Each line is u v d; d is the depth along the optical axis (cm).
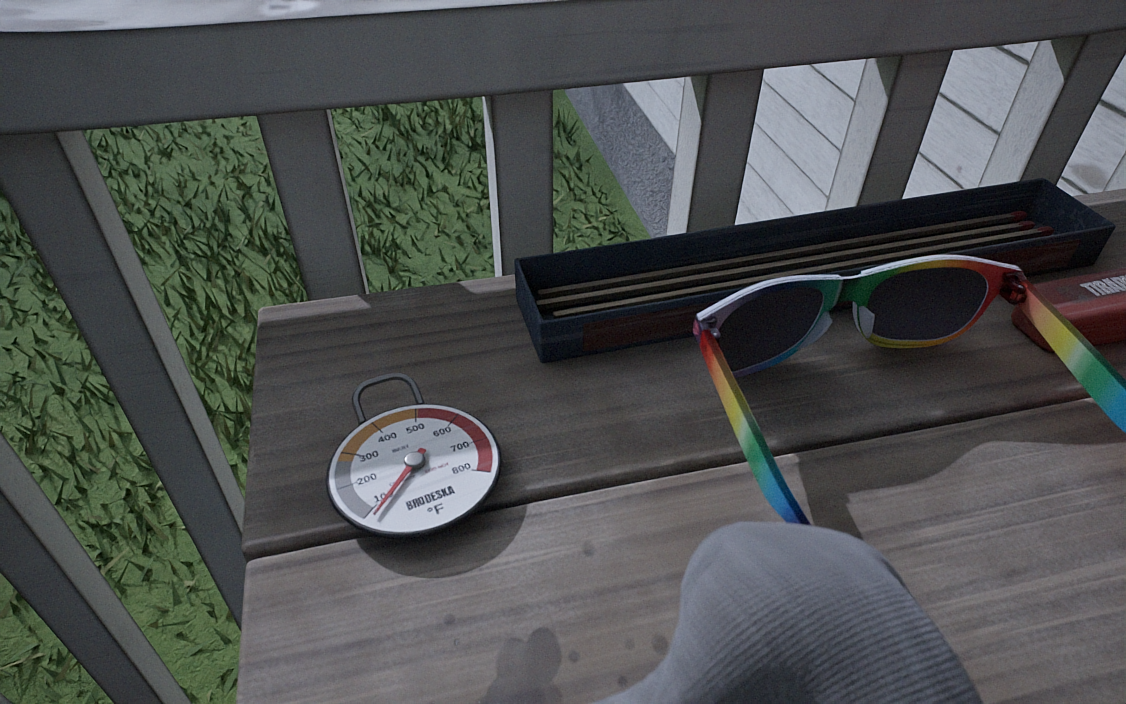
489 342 36.0
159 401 46.5
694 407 32.9
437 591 26.3
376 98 35.8
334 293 44.4
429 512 27.5
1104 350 36.0
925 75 44.5
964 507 29.2
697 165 44.7
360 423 31.0
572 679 24.1
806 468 30.5
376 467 29.0
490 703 23.6
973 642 25.2
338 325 36.8
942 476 30.3
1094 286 36.0
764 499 29.3
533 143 41.3
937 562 27.4
